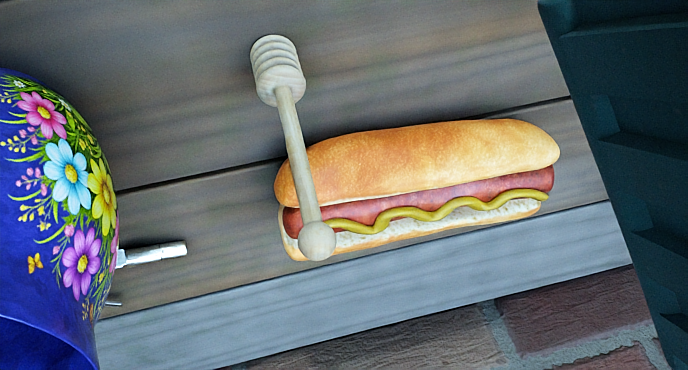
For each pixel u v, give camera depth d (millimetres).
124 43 216
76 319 157
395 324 475
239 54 232
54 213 164
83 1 200
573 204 385
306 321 418
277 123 265
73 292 163
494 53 265
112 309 346
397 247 373
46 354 205
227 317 386
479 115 300
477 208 276
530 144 270
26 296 143
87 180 183
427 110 283
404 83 265
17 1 193
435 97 277
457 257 401
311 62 244
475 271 424
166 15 212
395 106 275
